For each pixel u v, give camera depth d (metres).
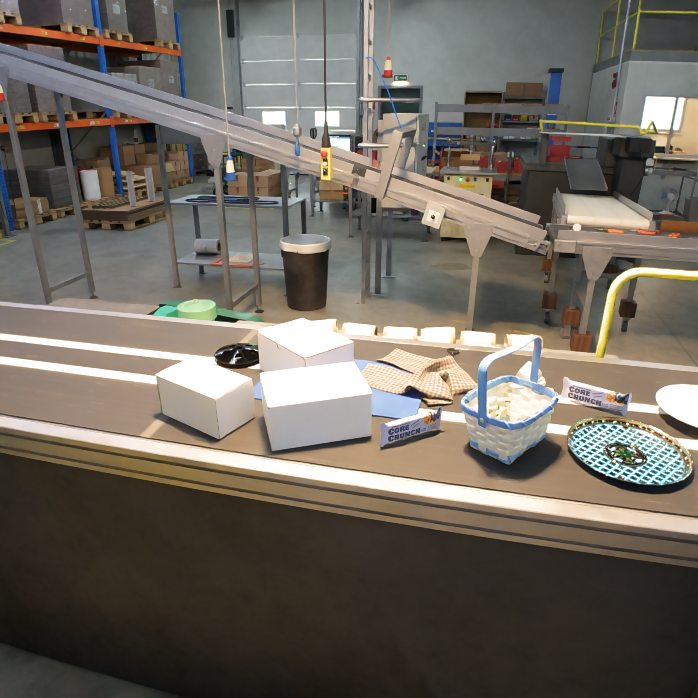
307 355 1.331
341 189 8.532
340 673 1.360
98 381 1.453
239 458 1.142
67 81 3.702
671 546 0.951
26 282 5.526
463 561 1.115
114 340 1.709
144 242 7.131
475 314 4.648
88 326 1.819
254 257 4.487
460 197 3.890
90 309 2.008
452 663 1.248
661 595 1.035
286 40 12.836
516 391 1.219
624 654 1.117
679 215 7.873
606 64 10.302
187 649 1.477
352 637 1.292
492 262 6.203
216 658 1.461
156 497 1.256
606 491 1.035
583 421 1.237
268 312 4.686
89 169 9.952
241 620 1.366
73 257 6.446
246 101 13.645
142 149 11.669
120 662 1.593
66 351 1.632
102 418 1.279
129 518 1.309
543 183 6.176
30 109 7.903
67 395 1.381
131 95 3.637
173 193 11.224
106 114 9.719
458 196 3.923
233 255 5.477
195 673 1.517
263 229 7.840
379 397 1.368
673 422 1.262
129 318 1.887
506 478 1.075
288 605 1.299
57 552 1.441
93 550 1.397
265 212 9.103
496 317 4.584
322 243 4.494
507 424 1.045
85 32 8.775
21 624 1.650
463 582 1.138
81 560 1.429
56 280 5.581
